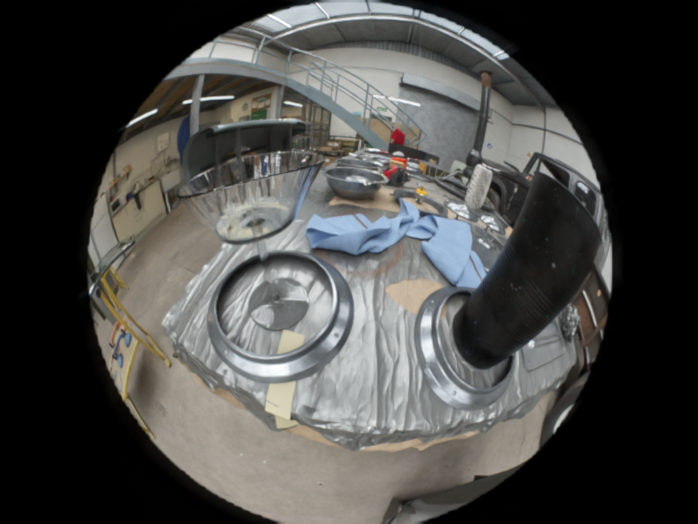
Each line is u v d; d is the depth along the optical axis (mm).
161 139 1016
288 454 419
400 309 202
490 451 275
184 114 1280
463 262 278
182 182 2421
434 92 3526
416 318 192
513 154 3613
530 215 74
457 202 491
